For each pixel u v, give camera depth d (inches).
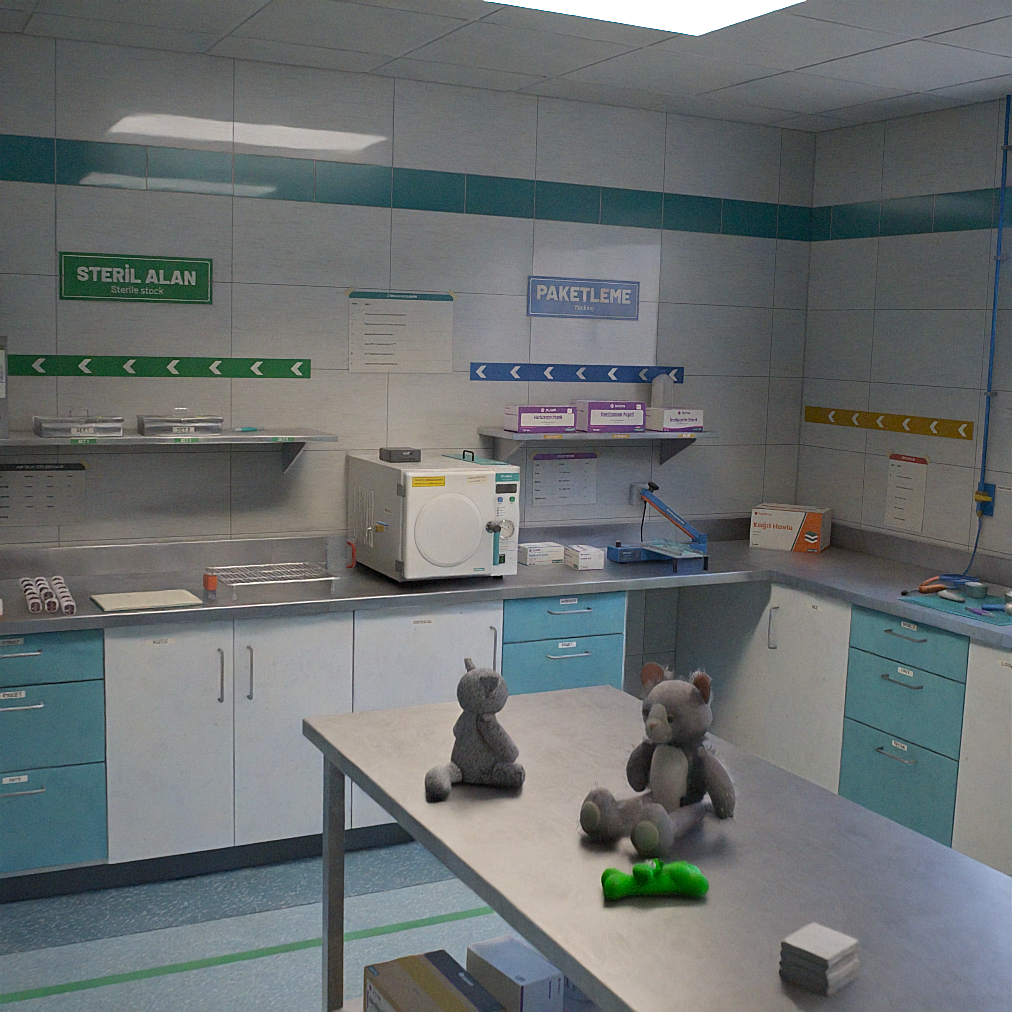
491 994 106.63
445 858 84.65
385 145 184.02
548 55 166.33
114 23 154.04
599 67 172.69
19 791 147.89
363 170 183.03
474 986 107.89
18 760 147.39
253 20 151.42
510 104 192.03
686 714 86.28
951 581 185.49
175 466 176.42
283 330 180.83
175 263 172.62
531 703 118.37
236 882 159.75
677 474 214.58
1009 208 182.04
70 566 171.13
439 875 164.03
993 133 184.03
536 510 203.22
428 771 98.93
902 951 70.98
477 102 189.57
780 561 200.71
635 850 84.61
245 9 146.22
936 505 196.88
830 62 164.24
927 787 166.37
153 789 155.17
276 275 179.32
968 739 159.84
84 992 131.33
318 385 184.24
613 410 194.65
